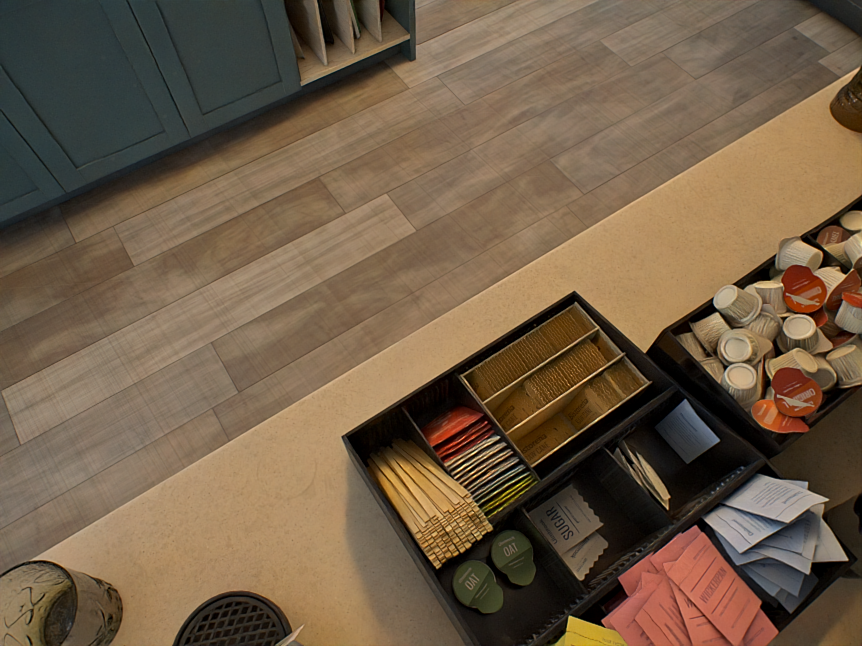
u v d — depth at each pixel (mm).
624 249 746
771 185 795
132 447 1556
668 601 442
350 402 650
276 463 619
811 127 845
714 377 547
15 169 1681
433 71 2227
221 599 549
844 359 528
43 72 1535
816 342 545
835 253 601
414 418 638
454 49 2285
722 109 2139
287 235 1874
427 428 616
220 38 1738
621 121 2109
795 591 445
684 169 2007
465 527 487
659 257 741
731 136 2078
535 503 570
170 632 546
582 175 1993
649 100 2159
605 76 2217
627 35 2326
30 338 1702
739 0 2430
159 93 1749
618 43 2304
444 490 522
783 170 807
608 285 721
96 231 1878
